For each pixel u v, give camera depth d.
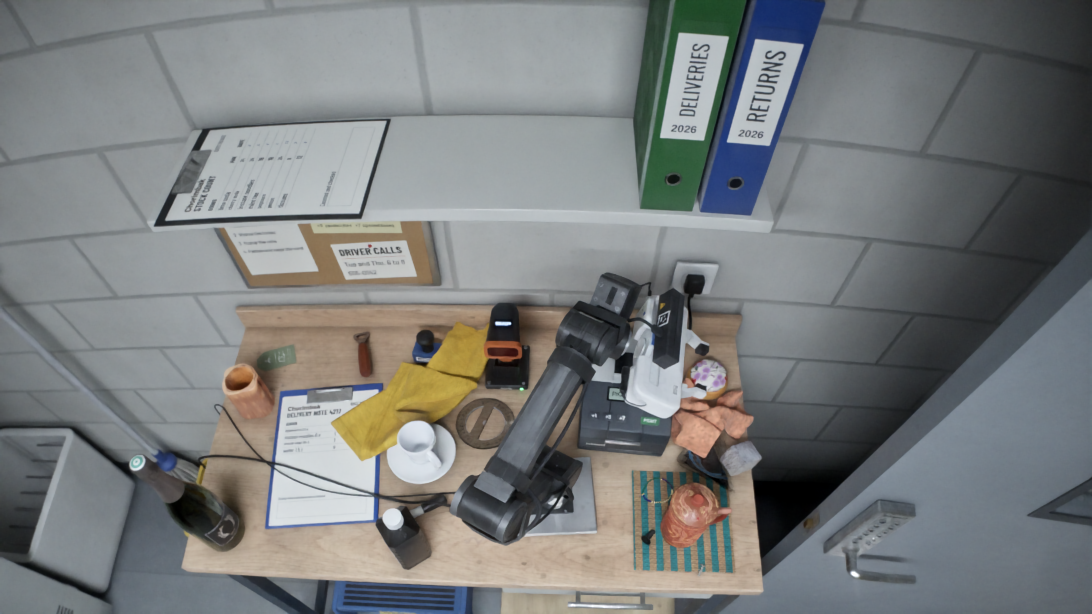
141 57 0.799
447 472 1.246
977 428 0.697
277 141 0.890
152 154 0.967
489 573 1.165
